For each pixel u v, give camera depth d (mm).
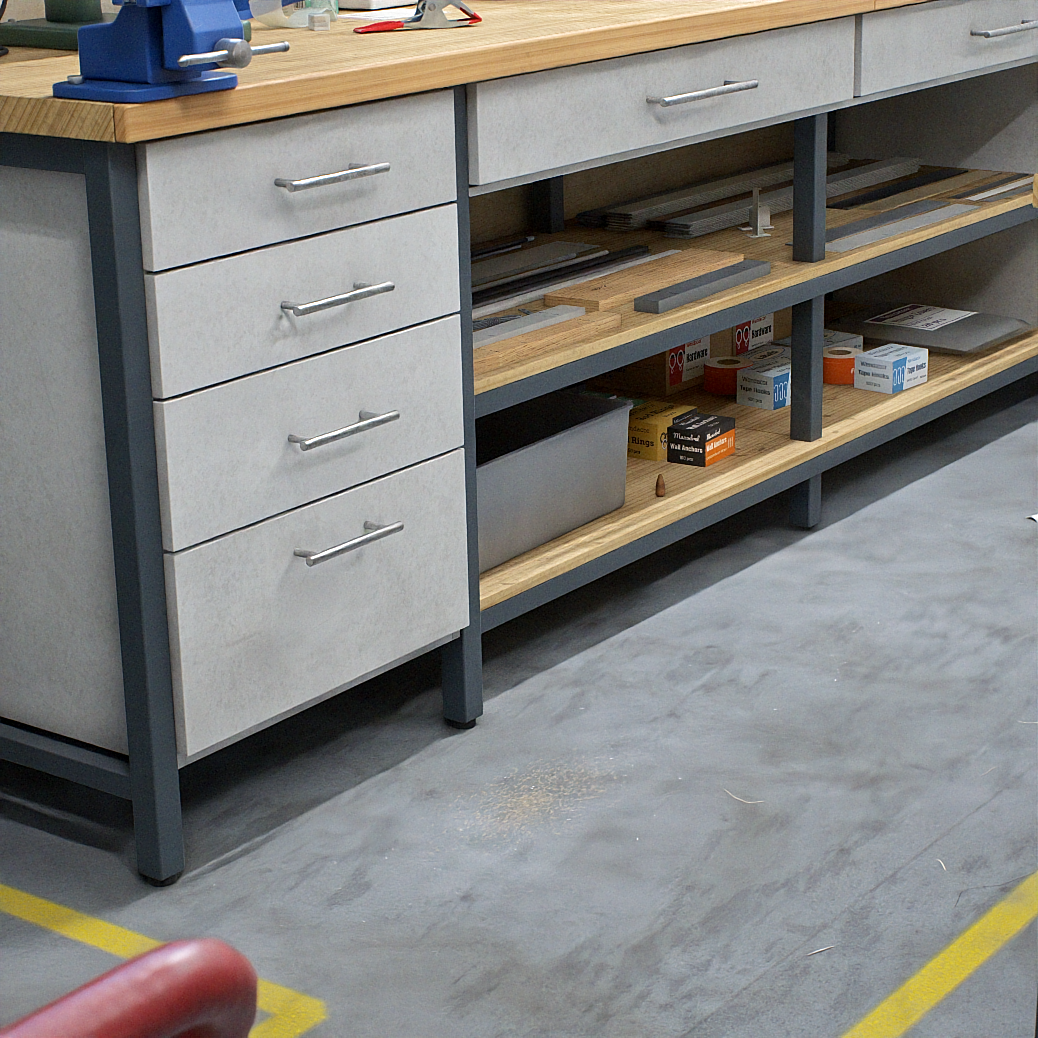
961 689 3250
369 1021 2407
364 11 3378
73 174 2552
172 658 2655
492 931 2591
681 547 3882
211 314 2598
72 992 583
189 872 2749
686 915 2618
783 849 2774
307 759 3064
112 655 2713
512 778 2990
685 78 3291
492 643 3465
